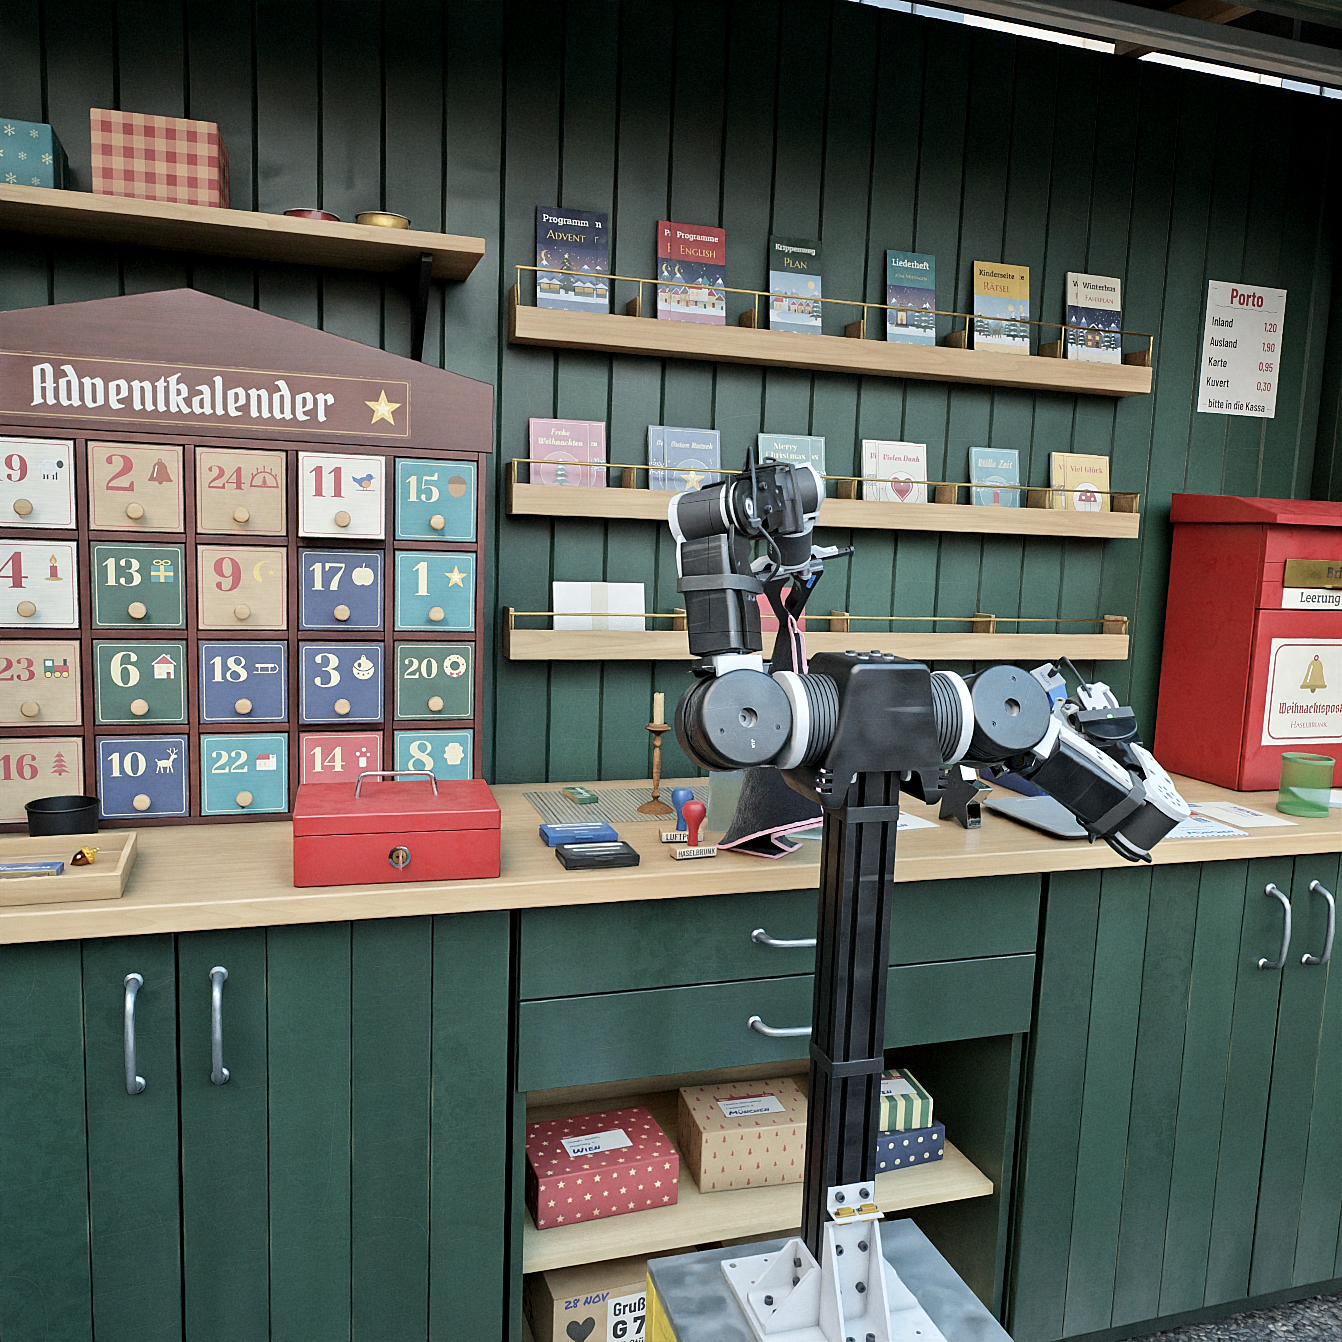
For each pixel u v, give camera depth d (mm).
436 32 1780
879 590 2148
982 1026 1714
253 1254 1415
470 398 1677
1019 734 1221
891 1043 1668
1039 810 1836
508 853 1548
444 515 1682
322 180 1757
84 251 1670
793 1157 1782
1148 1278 1885
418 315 1740
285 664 1640
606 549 1975
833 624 2109
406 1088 1448
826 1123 1253
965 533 2189
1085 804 1261
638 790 1948
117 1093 1339
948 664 2215
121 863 1343
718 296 1951
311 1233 1434
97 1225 1352
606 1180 1673
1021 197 2132
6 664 1529
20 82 1618
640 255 1925
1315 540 2087
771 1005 1597
